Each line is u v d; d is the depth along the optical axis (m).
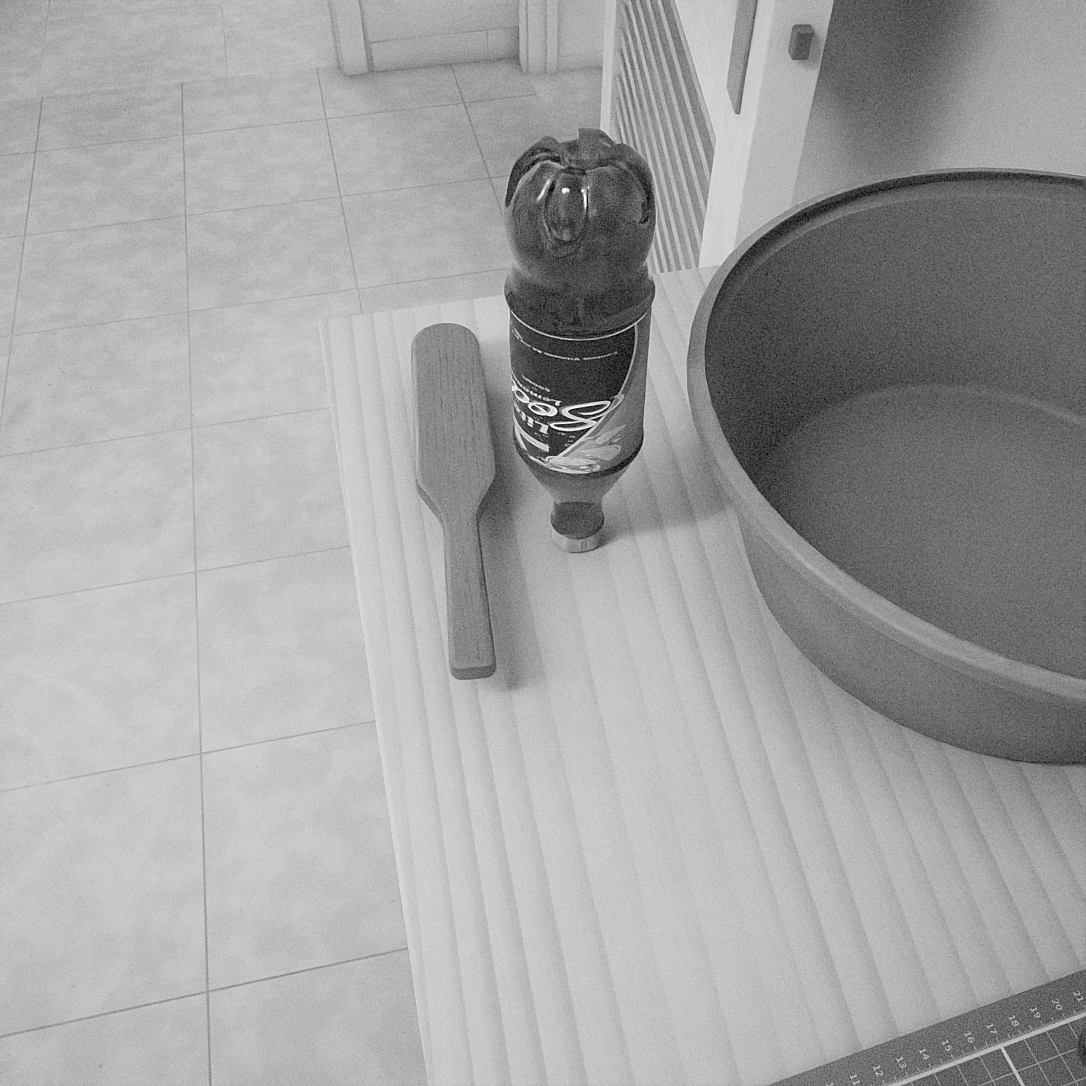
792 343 0.596
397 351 0.682
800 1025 0.429
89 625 1.637
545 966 0.444
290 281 2.159
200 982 1.307
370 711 1.542
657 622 0.551
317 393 1.955
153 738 1.516
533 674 0.532
